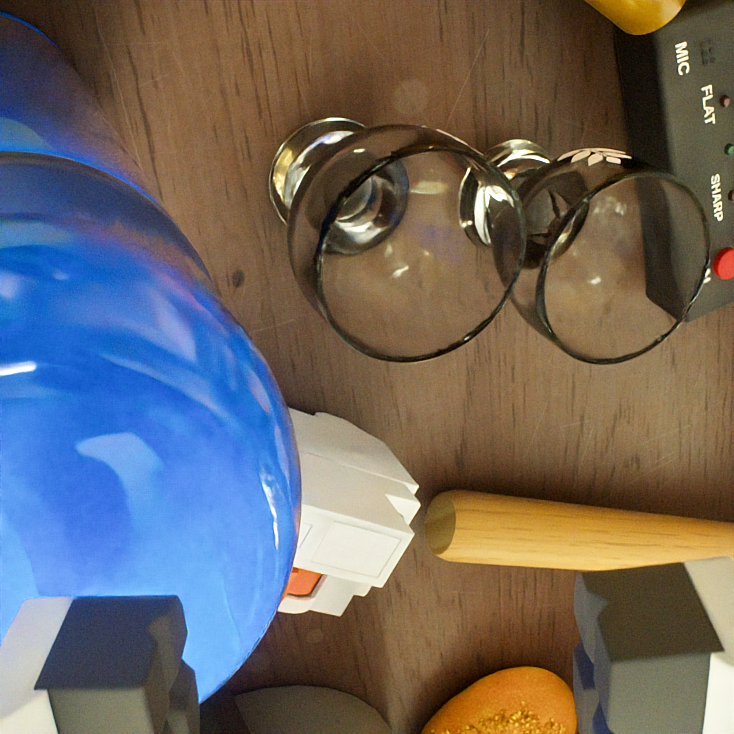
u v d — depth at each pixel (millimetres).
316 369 348
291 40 297
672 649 83
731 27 318
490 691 429
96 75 281
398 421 370
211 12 285
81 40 276
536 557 386
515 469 400
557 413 396
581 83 339
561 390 392
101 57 280
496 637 438
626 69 332
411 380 364
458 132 330
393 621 411
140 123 292
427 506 392
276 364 342
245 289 326
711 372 419
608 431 410
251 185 312
